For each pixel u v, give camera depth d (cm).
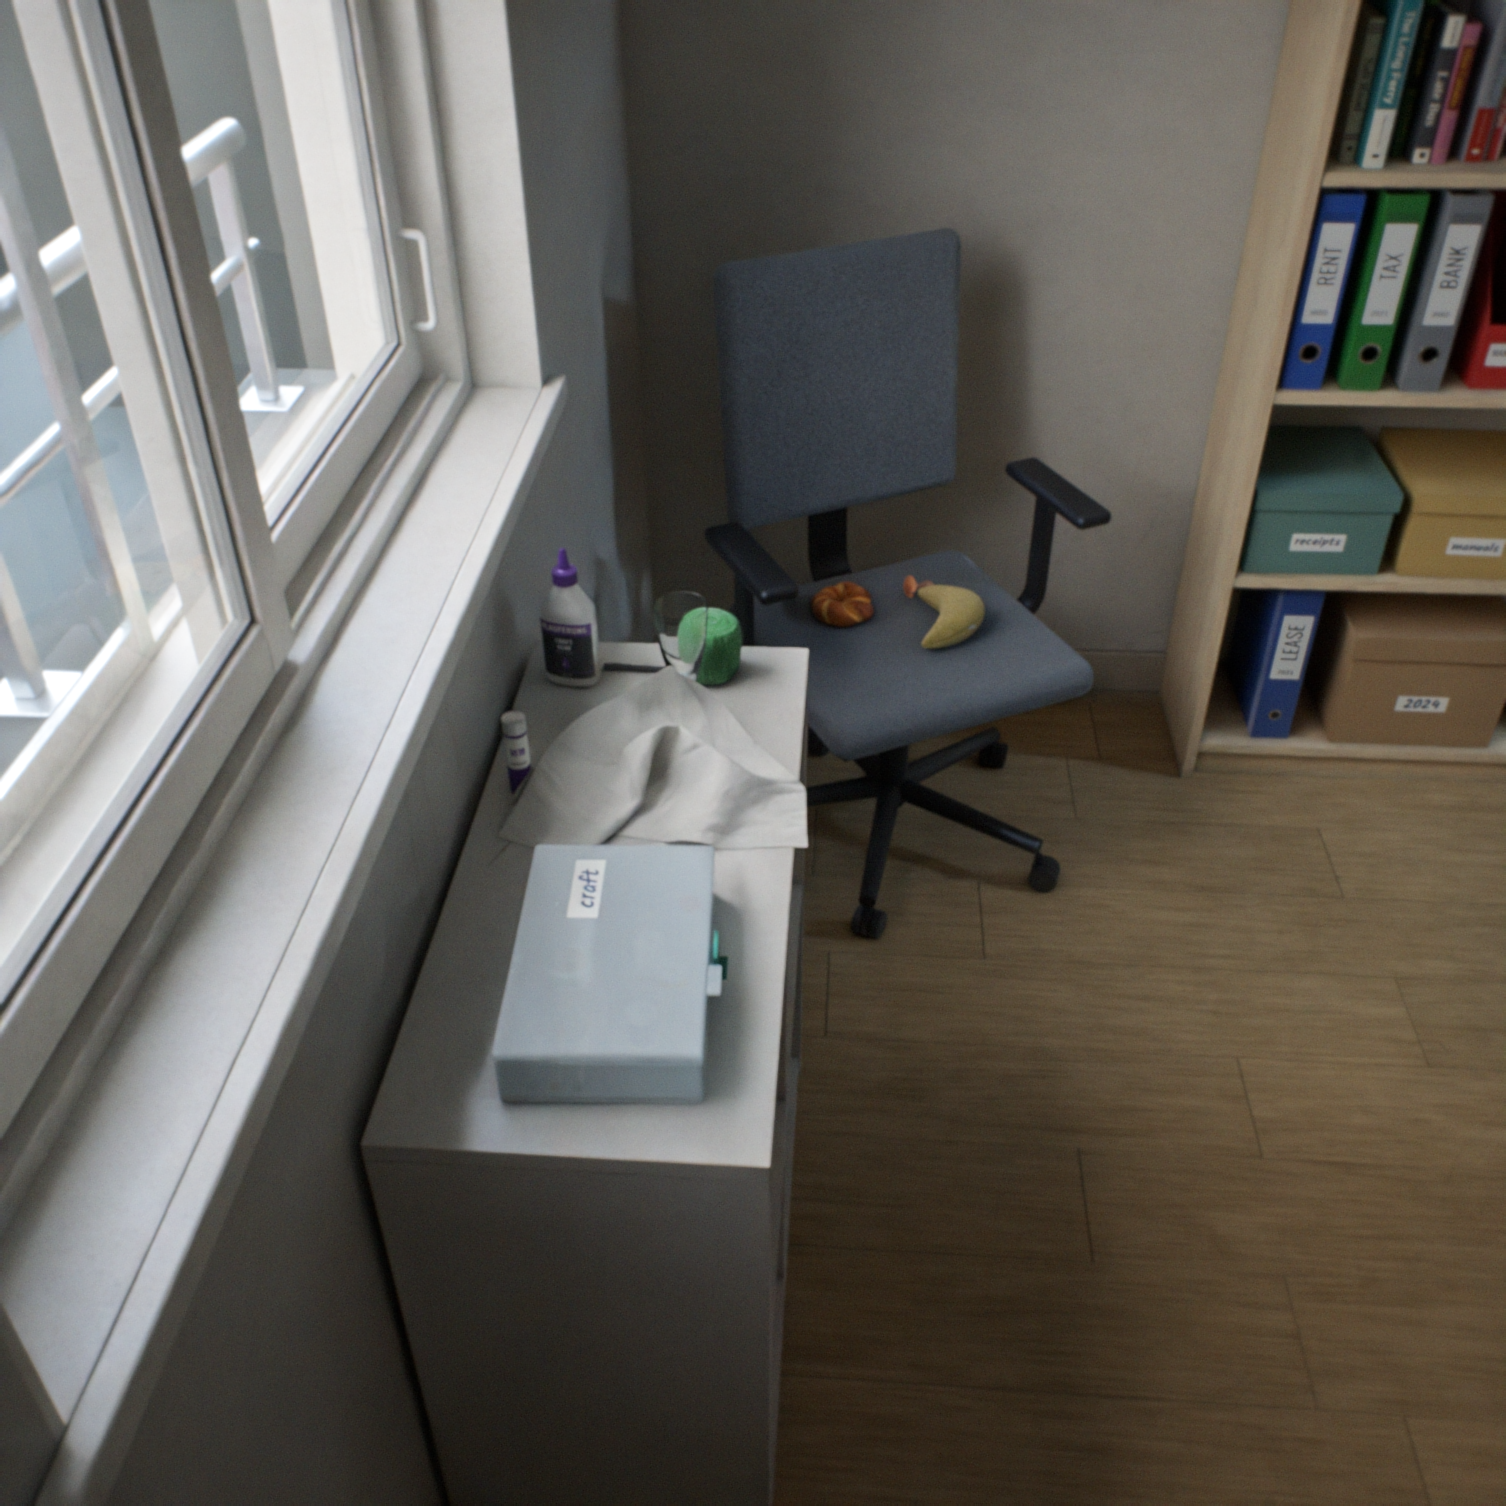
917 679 234.3
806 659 181.6
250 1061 100.2
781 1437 181.8
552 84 190.4
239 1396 103.6
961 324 267.1
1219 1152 215.4
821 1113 221.5
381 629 144.0
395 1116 125.7
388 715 132.5
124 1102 97.5
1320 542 256.7
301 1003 105.8
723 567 300.3
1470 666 269.3
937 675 235.2
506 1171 124.1
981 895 259.7
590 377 225.1
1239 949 248.6
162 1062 100.2
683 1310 134.3
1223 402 264.1
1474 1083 225.3
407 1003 140.5
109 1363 82.8
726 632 173.3
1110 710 304.2
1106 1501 175.3
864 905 247.3
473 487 168.1
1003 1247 202.9
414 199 174.0
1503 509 250.2
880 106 246.2
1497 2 212.1
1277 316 232.3
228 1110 96.9
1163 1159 214.4
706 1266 130.0
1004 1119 220.4
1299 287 232.9
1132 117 244.5
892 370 244.9
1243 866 265.3
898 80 243.7
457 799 156.0
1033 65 240.9
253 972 107.0
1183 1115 220.8
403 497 163.4
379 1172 125.4
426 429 175.4
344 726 131.2
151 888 111.0
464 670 157.0
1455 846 269.3
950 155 250.1
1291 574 260.5
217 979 106.4
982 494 286.7
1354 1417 183.4
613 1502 155.9
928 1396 185.8
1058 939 250.8
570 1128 124.5
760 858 152.0
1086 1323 193.7
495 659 170.7
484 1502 157.9
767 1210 124.7
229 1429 102.1
